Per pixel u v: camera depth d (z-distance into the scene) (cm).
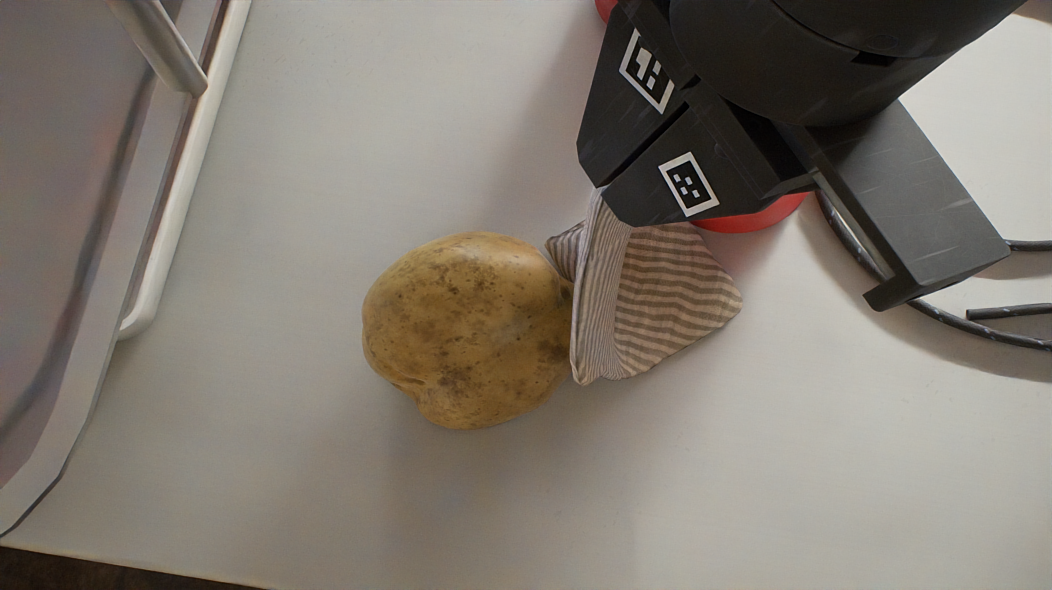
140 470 63.2
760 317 64.4
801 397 63.8
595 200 47.6
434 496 63.0
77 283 41.0
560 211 65.2
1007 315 64.1
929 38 33.9
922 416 63.7
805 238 65.1
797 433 63.6
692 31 37.1
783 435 63.5
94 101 42.4
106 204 41.3
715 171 41.7
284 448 63.4
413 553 62.6
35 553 149.0
